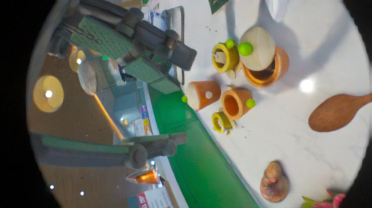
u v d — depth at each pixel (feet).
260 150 0.663
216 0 0.607
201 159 1.122
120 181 10.956
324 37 0.215
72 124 6.207
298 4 0.243
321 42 0.232
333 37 0.185
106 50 0.212
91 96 10.845
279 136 0.512
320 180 0.281
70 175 3.937
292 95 0.408
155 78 0.372
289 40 0.346
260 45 0.313
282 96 0.457
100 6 0.170
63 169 3.575
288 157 0.466
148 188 20.340
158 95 1.892
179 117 1.555
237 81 0.723
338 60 0.195
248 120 0.719
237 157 0.941
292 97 0.410
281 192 0.405
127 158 0.168
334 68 0.217
